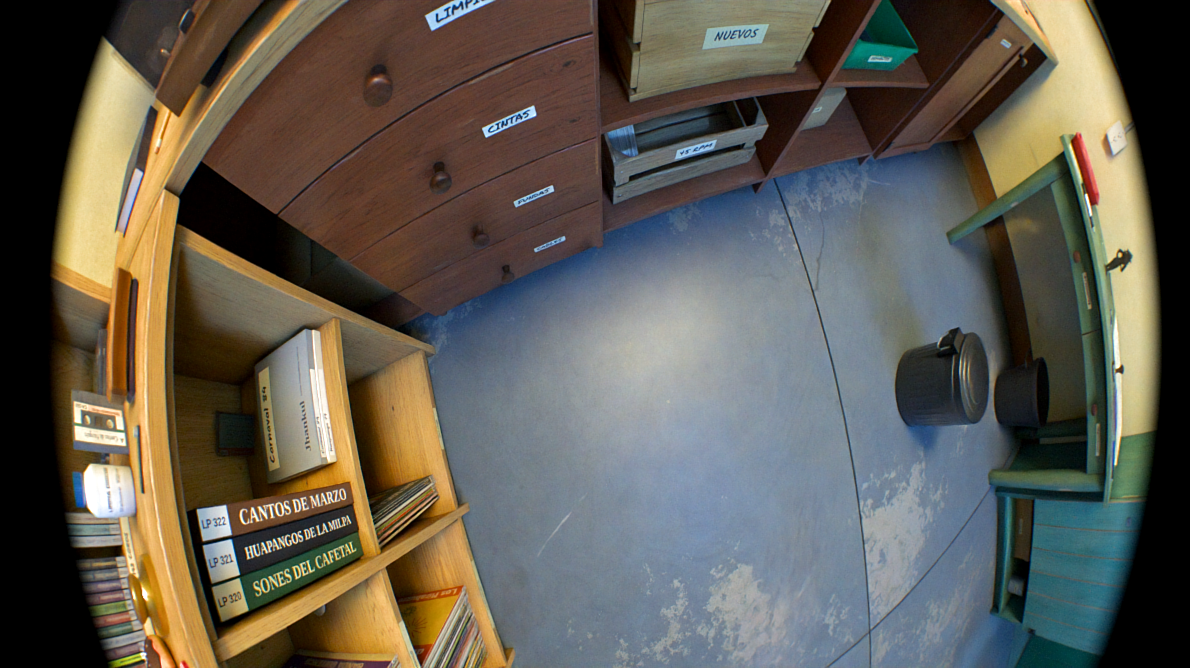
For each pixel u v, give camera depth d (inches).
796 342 36.87
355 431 32.54
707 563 34.20
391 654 17.36
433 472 32.11
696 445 35.72
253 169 9.73
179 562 4.27
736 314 37.28
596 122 19.30
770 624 33.06
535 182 22.35
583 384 36.53
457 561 31.05
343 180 14.15
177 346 10.62
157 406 4.85
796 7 16.22
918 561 32.99
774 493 34.96
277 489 18.70
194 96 5.77
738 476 35.27
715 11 16.17
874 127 34.44
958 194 39.80
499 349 37.00
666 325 37.18
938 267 38.06
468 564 31.03
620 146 32.31
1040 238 25.09
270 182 11.02
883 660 31.28
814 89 23.36
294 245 24.69
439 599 28.73
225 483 15.67
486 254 28.10
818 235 38.39
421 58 11.15
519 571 34.23
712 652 32.84
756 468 35.33
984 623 29.82
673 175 33.40
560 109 17.33
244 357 17.11
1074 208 11.54
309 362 18.50
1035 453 28.34
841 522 34.30
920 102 25.66
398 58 10.56
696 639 33.10
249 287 12.51
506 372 36.71
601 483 35.35
